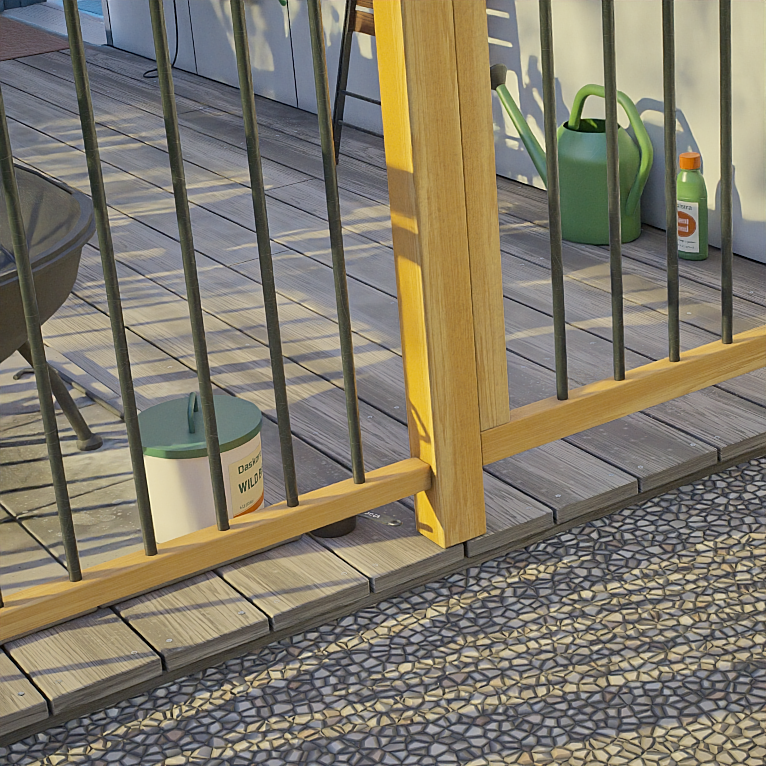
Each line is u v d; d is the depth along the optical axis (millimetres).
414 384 2261
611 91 2277
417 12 2053
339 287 2141
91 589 2062
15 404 2847
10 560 2344
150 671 2120
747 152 3203
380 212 3726
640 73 3402
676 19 3271
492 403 2308
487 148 2185
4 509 2509
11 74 5335
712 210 3329
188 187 4023
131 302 3322
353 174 4014
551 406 2371
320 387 2863
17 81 5235
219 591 2262
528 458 2554
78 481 2556
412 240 2167
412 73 2074
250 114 2007
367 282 3321
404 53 2065
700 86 3264
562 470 2508
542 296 3174
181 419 2343
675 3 3261
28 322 1938
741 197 3249
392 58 2091
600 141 3347
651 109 3403
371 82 4286
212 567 2310
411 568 2292
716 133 3261
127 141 4461
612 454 2543
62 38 5802
